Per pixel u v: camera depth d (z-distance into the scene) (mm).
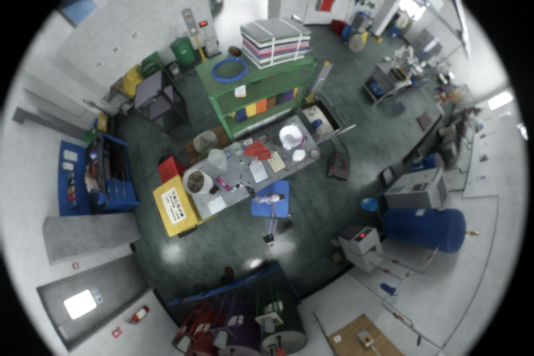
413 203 1487
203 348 963
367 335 685
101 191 1406
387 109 2555
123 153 2183
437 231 758
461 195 964
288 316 1216
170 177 1761
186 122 2255
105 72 1525
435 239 766
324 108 1985
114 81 1906
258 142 1487
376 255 1470
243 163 1459
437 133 2551
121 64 1693
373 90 2377
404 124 2515
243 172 1446
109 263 1389
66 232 664
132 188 2133
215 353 961
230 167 1453
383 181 2292
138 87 1422
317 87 2077
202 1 1430
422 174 1577
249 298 1837
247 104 1007
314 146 1488
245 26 565
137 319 1093
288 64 789
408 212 1310
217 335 1040
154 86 1406
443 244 650
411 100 2677
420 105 2678
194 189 1241
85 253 863
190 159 2214
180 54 2153
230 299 1824
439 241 708
